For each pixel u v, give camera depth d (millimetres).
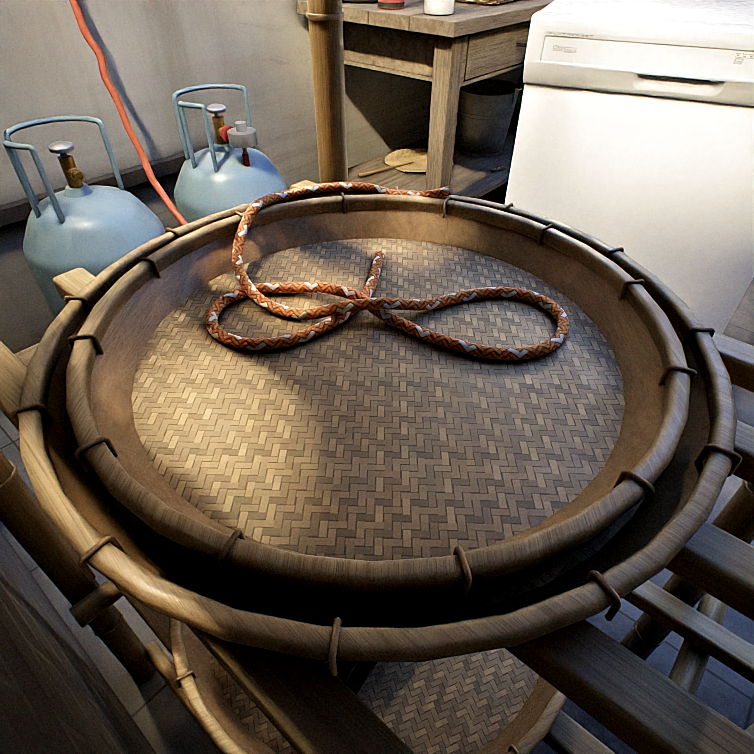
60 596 1045
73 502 302
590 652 272
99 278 457
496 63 1606
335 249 568
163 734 872
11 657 379
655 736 245
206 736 870
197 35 1465
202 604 243
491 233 558
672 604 678
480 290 490
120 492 283
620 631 1003
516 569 259
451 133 1586
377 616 278
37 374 362
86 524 275
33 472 299
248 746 538
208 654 621
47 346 385
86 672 744
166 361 424
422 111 2346
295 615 271
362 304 451
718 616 697
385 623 268
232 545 258
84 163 1390
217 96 1588
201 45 1485
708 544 319
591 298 480
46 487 291
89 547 264
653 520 306
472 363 426
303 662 267
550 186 1282
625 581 253
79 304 429
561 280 510
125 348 419
